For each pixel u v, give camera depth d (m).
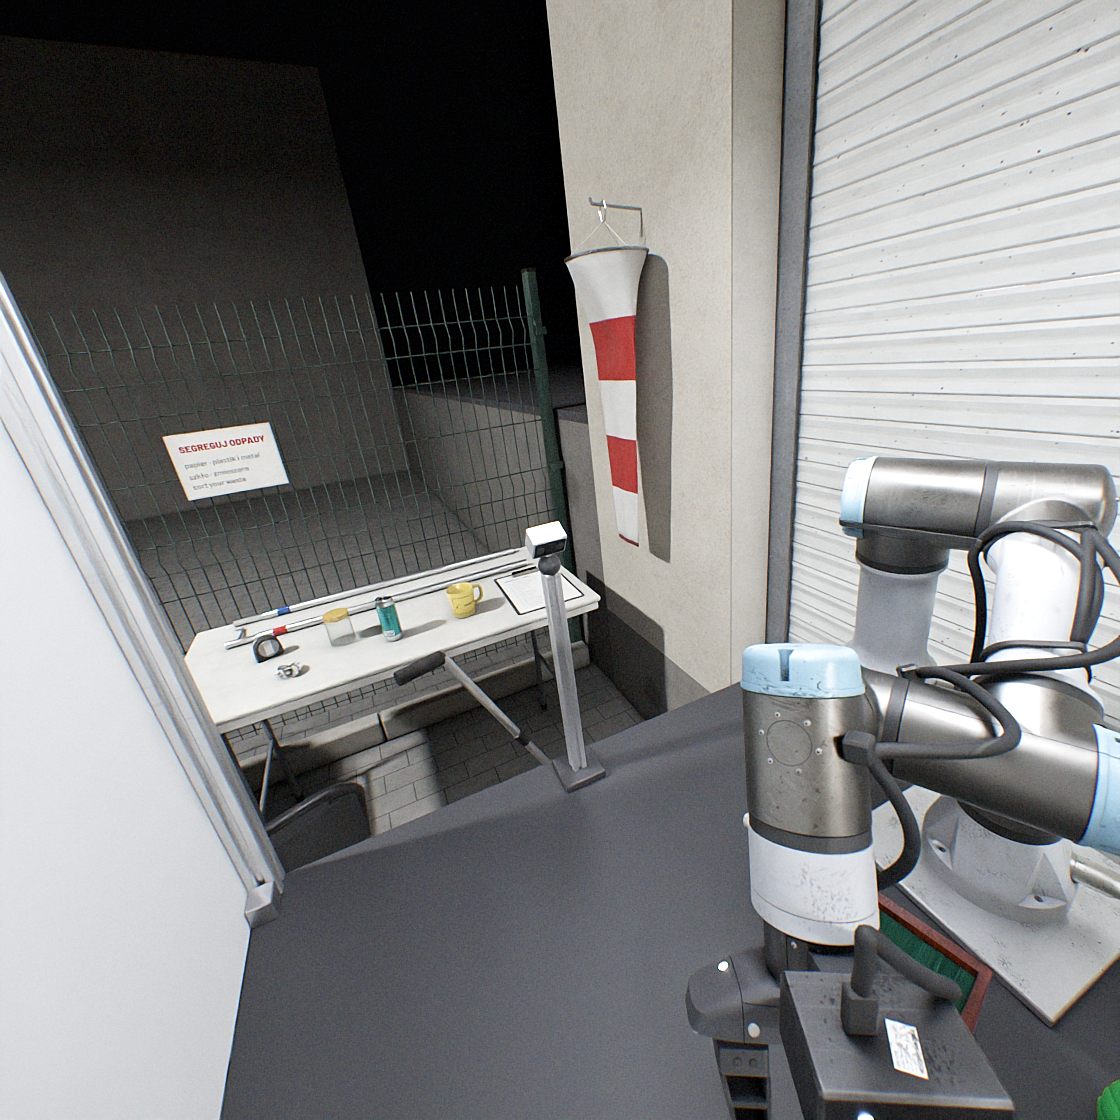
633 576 1.914
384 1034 0.464
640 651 2.025
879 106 0.899
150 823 0.436
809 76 0.980
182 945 0.434
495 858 0.615
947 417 0.929
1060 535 0.337
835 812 0.248
